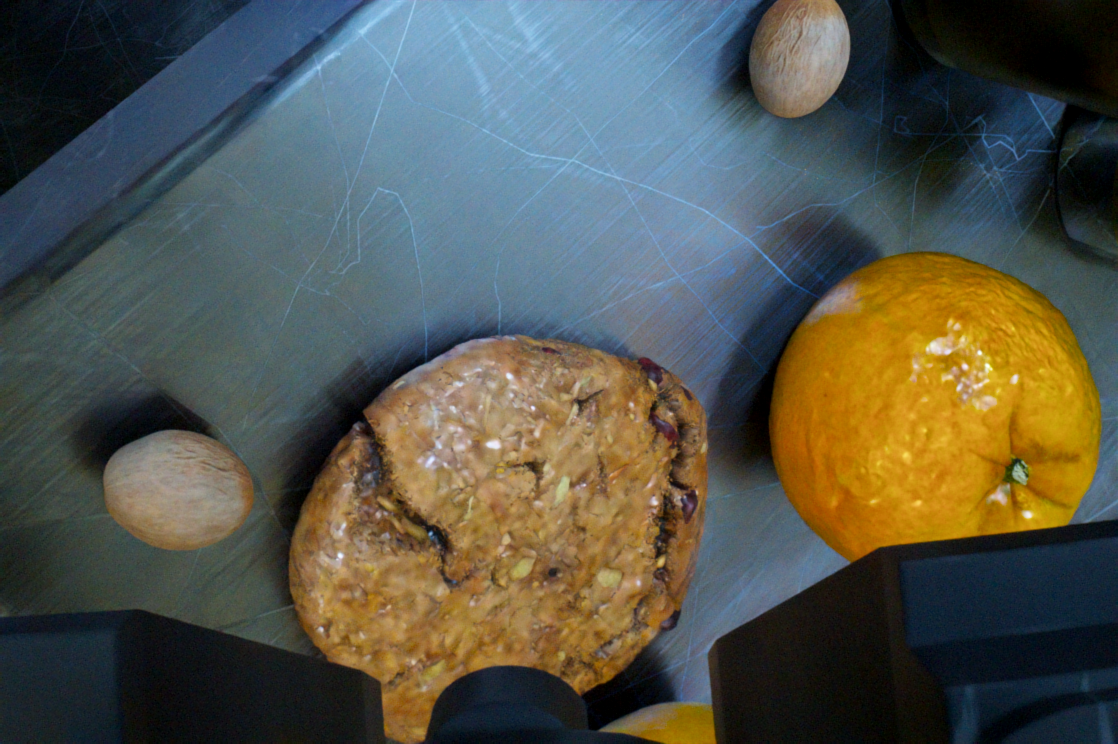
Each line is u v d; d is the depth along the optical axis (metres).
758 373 0.321
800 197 0.319
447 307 0.277
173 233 0.246
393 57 0.262
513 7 0.273
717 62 0.301
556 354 0.278
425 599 0.263
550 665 0.282
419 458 0.259
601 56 0.285
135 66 0.925
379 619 0.259
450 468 0.260
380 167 0.264
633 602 0.290
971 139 0.345
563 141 0.284
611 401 0.280
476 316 0.280
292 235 0.258
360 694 0.160
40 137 0.900
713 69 0.300
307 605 0.259
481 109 0.273
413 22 0.263
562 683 0.090
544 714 0.082
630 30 0.288
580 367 0.278
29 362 0.236
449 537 0.263
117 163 0.253
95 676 0.104
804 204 0.320
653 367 0.293
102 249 0.240
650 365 0.294
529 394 0.270
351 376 0.268
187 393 0.252
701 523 0.301
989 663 0.098
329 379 0.266
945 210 0.344
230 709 0.125
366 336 0.269
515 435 0.268
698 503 0.295
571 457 0.275
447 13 0.266
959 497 0.282
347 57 0.257
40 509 0.241
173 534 0.234
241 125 0.250
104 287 0.241
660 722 0.294
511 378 0.269
